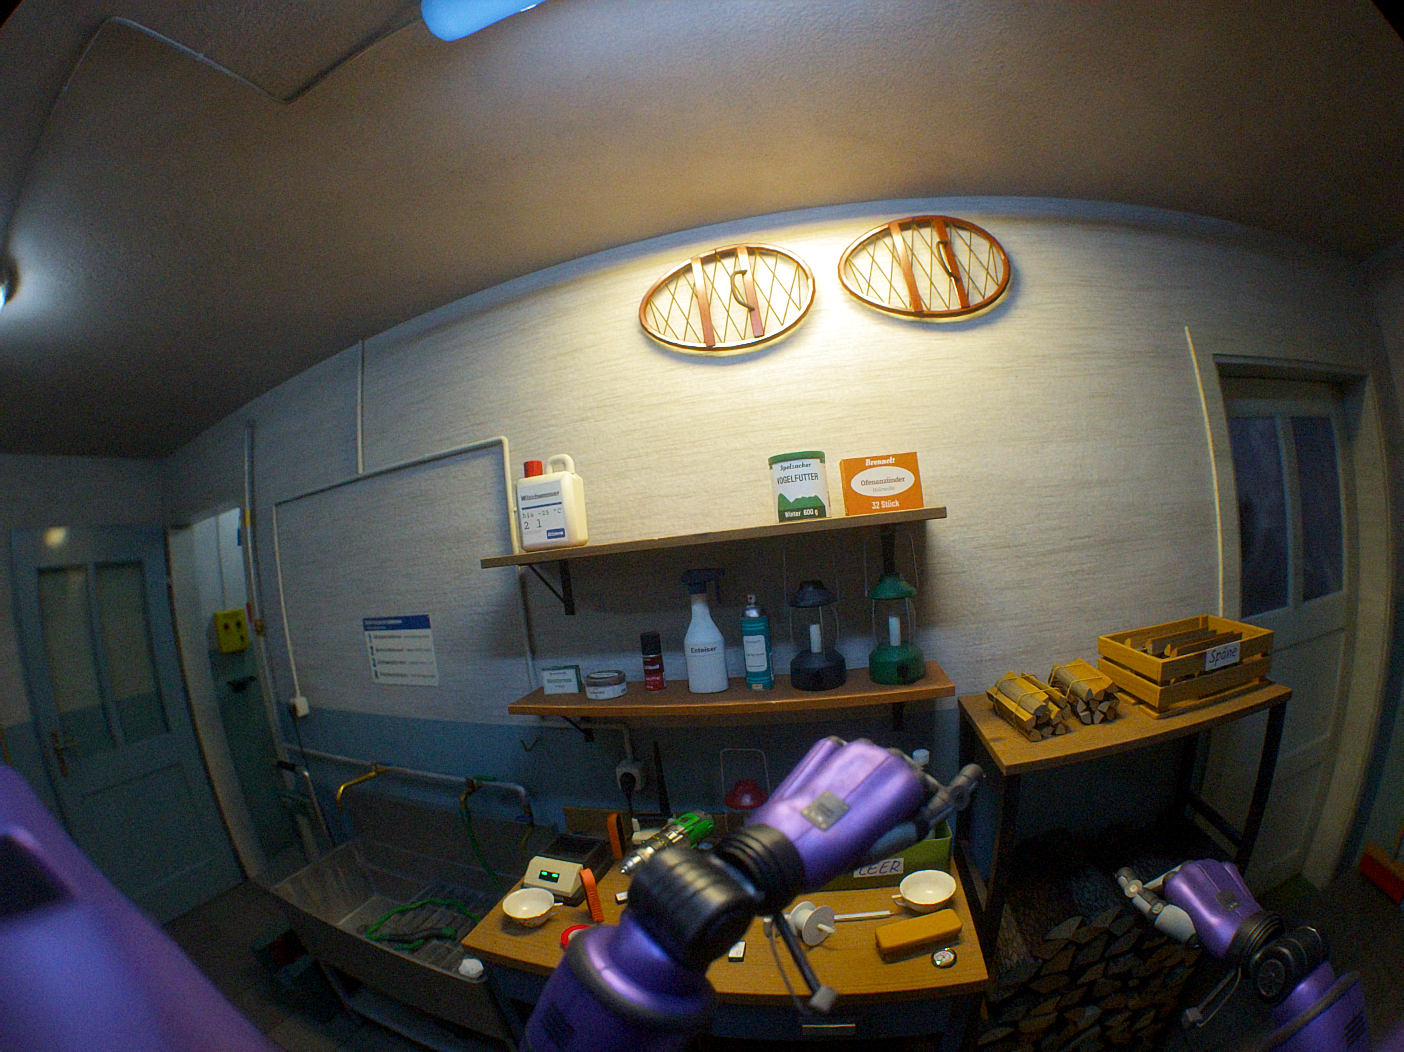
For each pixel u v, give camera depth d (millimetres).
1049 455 1015
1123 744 668
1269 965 195
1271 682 624
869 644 1133
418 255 1061
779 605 1175
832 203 1084
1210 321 862
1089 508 997
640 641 1255
